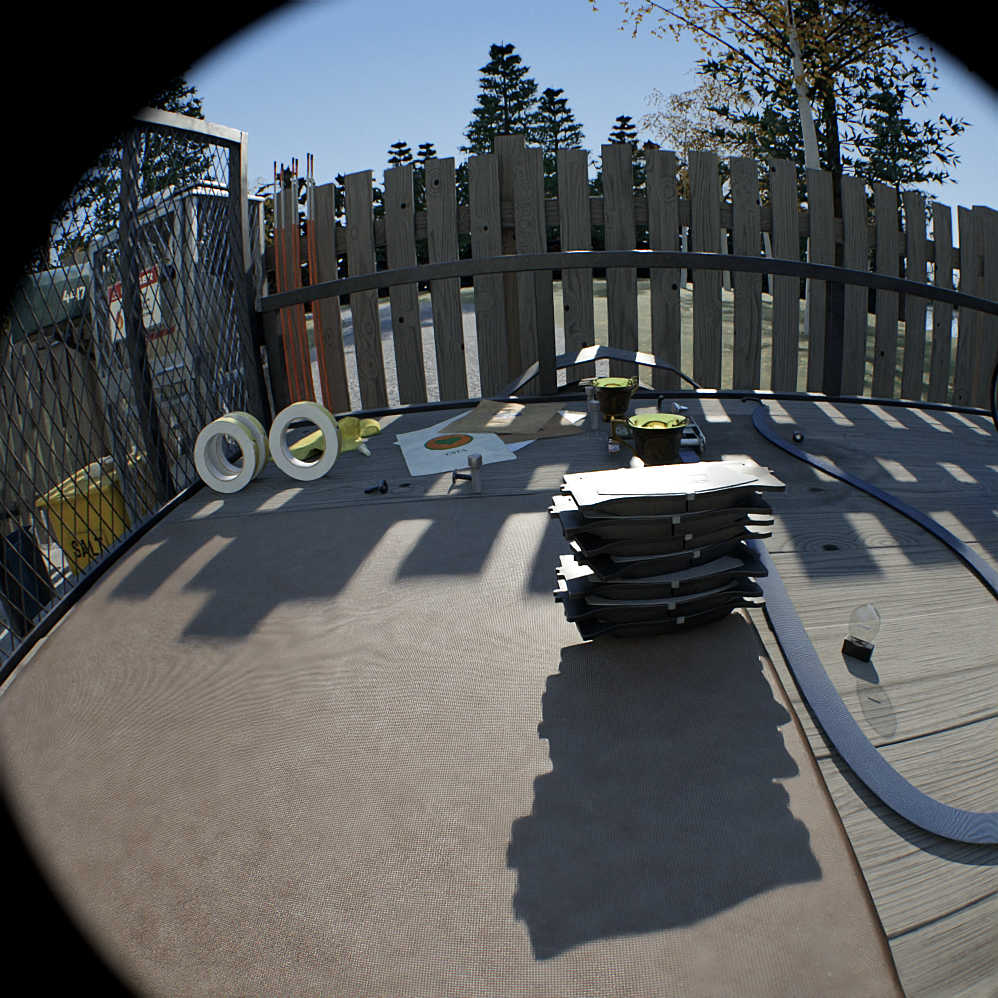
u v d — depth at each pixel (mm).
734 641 417
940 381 1663
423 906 232
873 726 328
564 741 336
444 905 233
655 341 1617
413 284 1503
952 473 749
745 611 453
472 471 693
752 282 1529
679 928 219
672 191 1396
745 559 419
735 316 1581
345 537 594
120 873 206
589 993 190
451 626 449
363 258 1450
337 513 662
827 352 1109
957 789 268
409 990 187
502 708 365
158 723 330
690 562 405
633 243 1474
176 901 203
